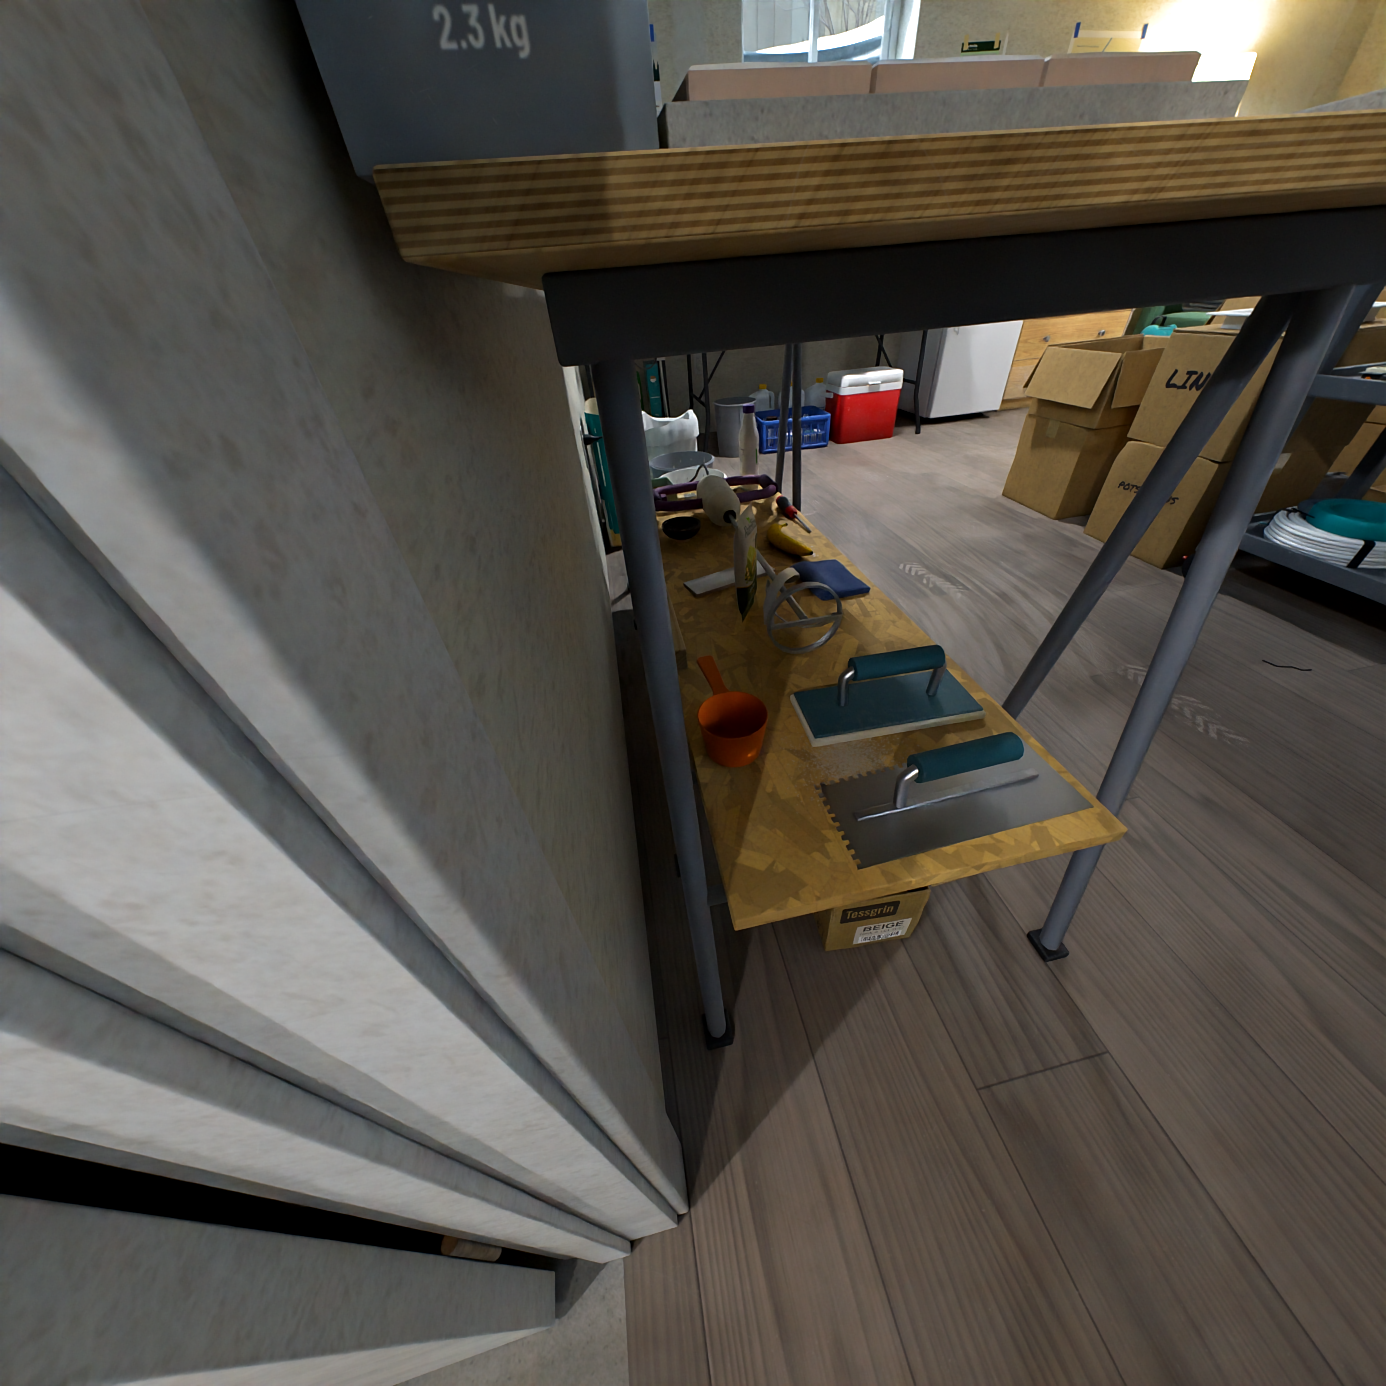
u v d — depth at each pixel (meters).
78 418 0.053
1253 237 0.299
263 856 0.085
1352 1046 0.604
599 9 0.126
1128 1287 0.475
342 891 0.098
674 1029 0.667
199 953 0.098
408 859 0.105
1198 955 0.693
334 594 0.089
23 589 0.055
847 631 0.843
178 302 0.066
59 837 0.075
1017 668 1.206
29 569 0.056
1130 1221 0.507
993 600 1.455
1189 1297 0.468
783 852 0.526
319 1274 0.225
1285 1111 0.563
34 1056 0.091
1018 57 0.163
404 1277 0.280
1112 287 0.301
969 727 0.649
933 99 0.155
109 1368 0.147
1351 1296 0.463
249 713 0.077
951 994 0.676
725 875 0.510
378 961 0.112
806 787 0.591
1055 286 0.294
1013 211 0.157
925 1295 0.480
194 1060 0.114
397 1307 0.270
